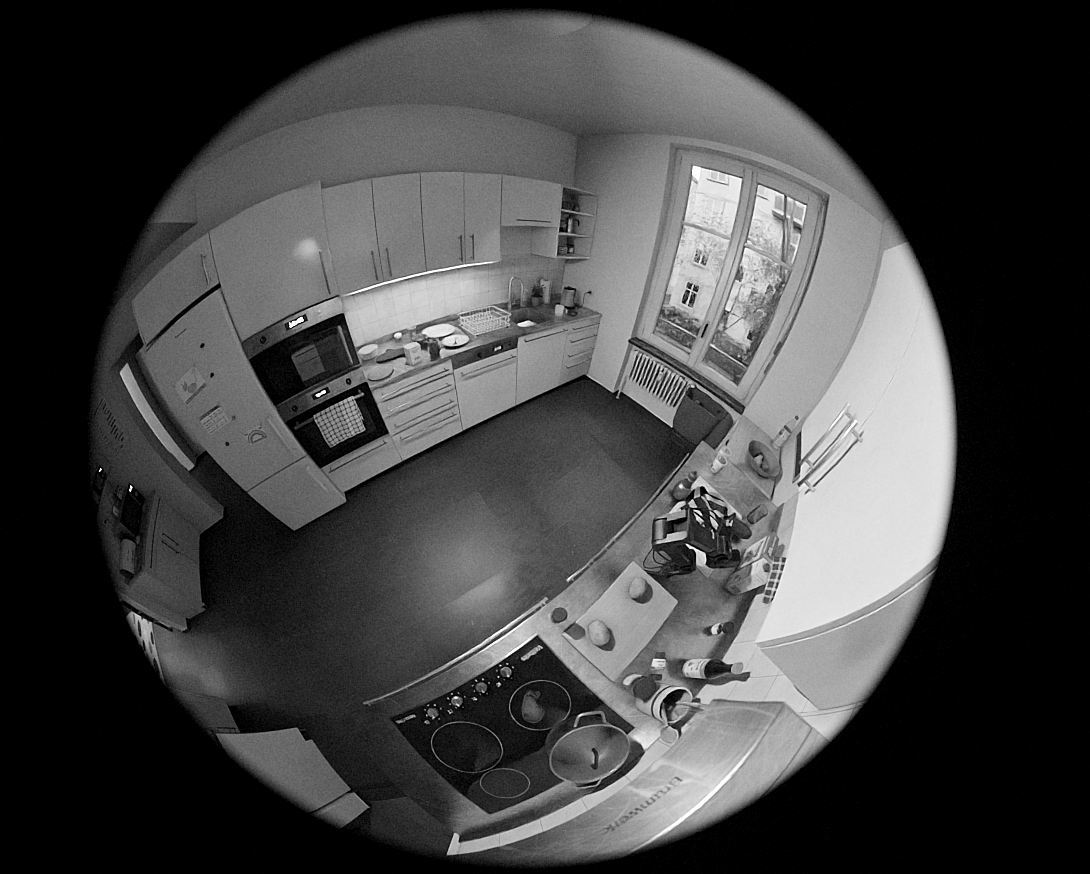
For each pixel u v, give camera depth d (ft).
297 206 1.704
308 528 5.260
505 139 3.678
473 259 4.992
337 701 2.486
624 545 2.787
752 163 1.731
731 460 4.091
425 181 3.149
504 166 4.373
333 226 2.771
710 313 5.346
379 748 0.944
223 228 0.963
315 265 2.596
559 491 6.660
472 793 0.692
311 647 3.216
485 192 3.991
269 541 4.705
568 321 7.234
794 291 3.074
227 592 3.164
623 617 2.148
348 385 4.306
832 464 0.871
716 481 3.435
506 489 6.639
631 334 7.607
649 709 1.246
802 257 2.399
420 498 6.294
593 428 8.322
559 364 8.445
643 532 2.897
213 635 1.950
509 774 0.936
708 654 1.732
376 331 5.757
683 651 1.829
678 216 4.423
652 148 3.223
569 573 5.189
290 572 4.321
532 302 8.019
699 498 3.047
